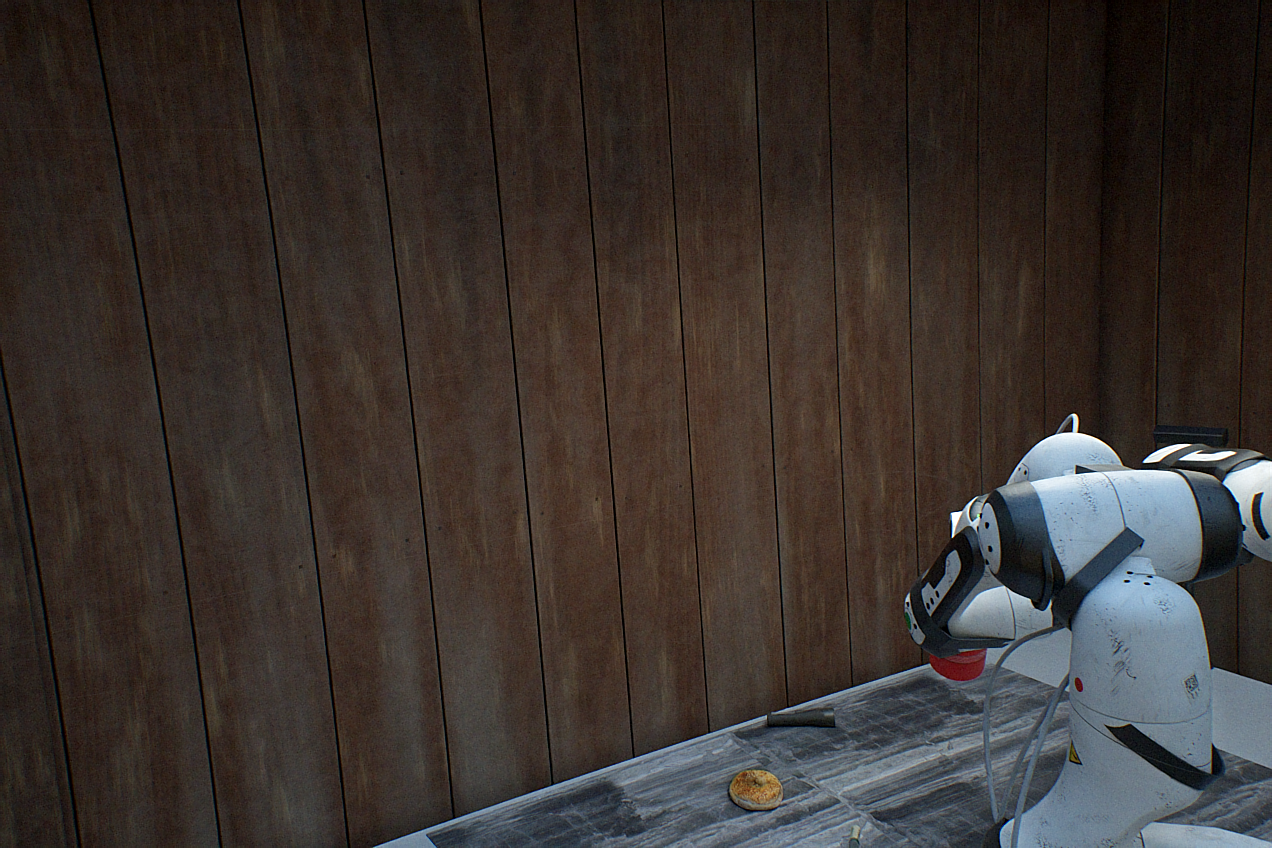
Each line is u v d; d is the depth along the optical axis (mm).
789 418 2413
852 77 2382
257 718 1956
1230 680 2469
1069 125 2686
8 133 1690
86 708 1829
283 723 1978
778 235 2343
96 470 1792
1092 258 2777
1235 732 2250
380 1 1911
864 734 2310
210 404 1858
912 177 2489
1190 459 1652
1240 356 2553
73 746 1828
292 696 1980
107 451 1796
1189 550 1101
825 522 2494
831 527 2503
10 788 1784
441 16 1962
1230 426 2593
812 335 2415
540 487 2155
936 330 2576
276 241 1877
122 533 1820
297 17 1853
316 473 1951
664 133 2189
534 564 2170
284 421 1916
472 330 2053
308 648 1982
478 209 2032
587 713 2264
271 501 1922
